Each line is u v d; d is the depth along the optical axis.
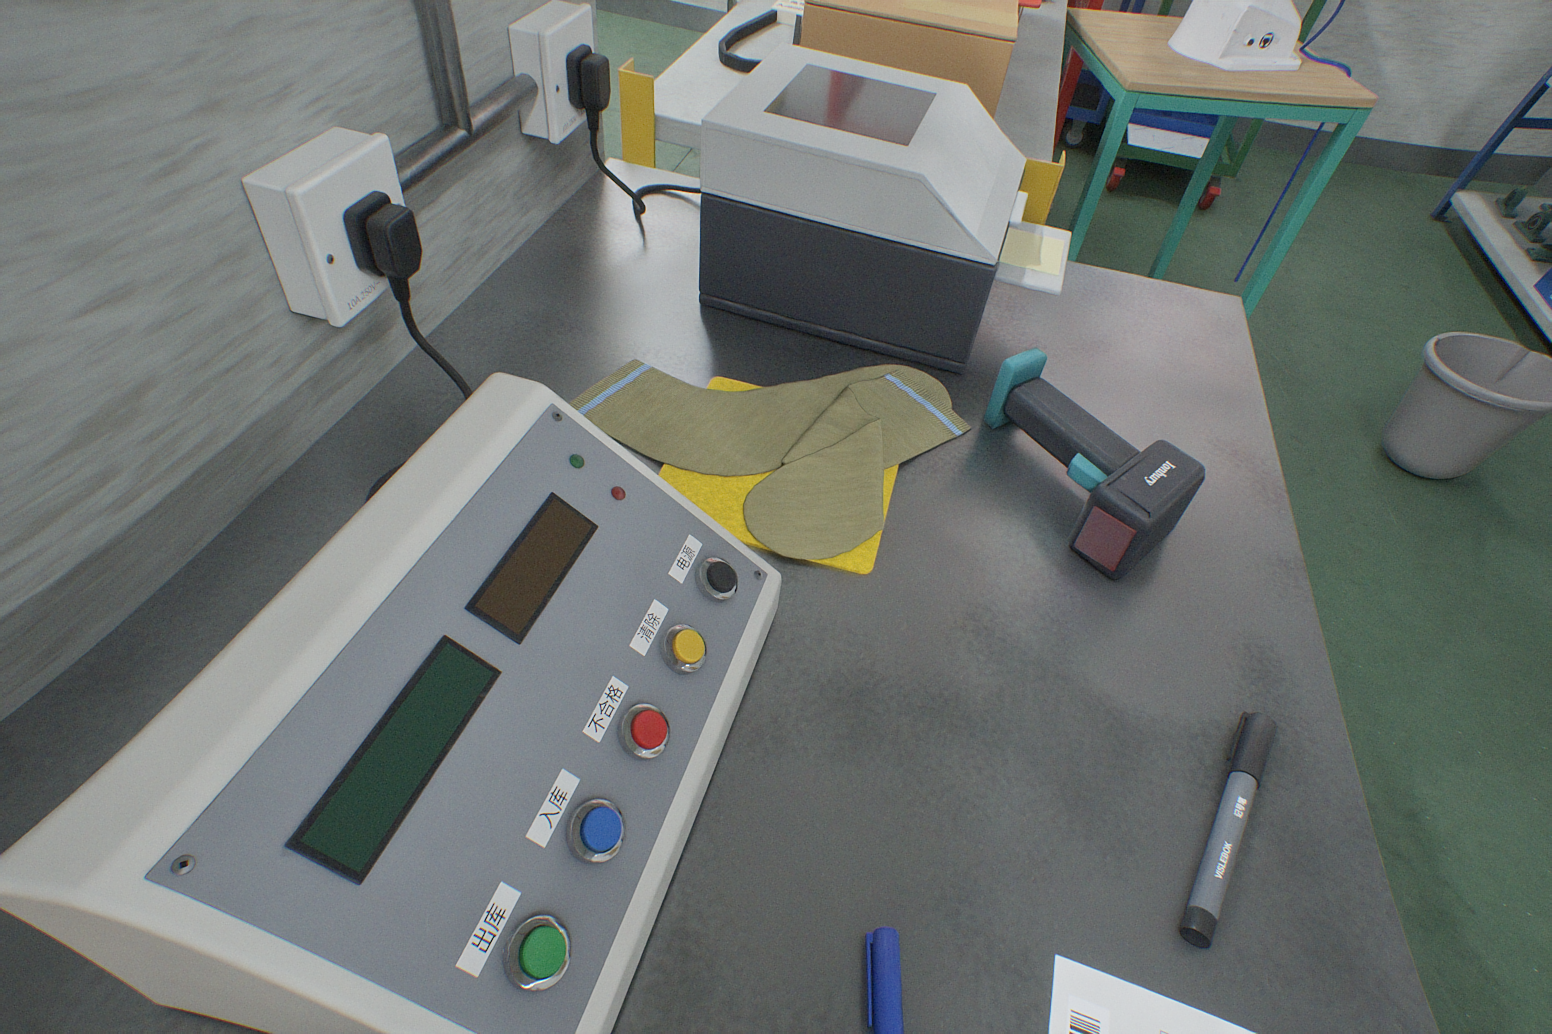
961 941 0.401
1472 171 3.261
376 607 0.343
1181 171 3.436
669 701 0.408
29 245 0.384
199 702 0.302
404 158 0.574
